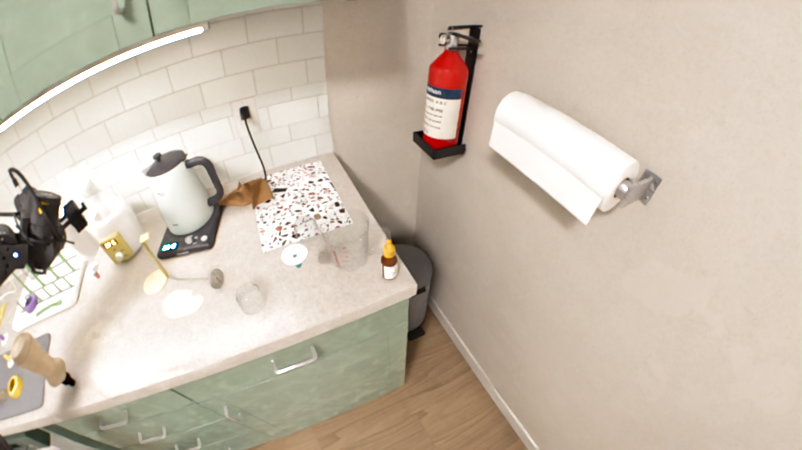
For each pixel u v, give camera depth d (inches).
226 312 20.33
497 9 22.70
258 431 32.63
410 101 38.25
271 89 27.59
